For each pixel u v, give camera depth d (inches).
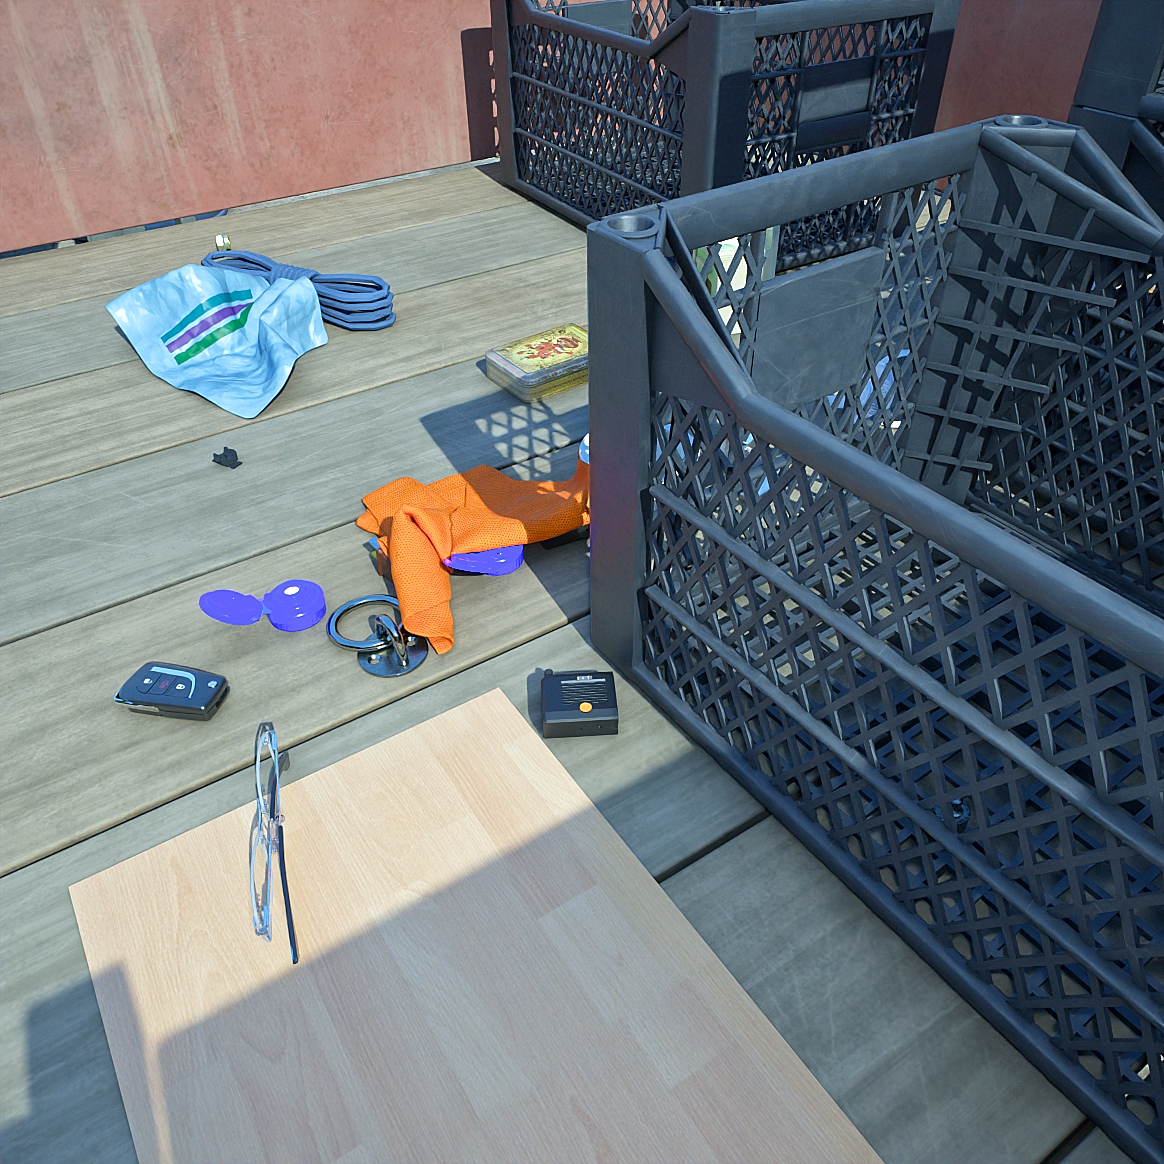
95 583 28.77
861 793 21.81
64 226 50.95
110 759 23.42
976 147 24.19
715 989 18.63
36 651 26.47
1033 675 14.11
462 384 38.38
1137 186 25.15
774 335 23.43
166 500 32.19
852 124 43.74
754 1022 18.12
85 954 19.42
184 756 23.46
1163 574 29.09
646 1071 17.44
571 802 22.17
